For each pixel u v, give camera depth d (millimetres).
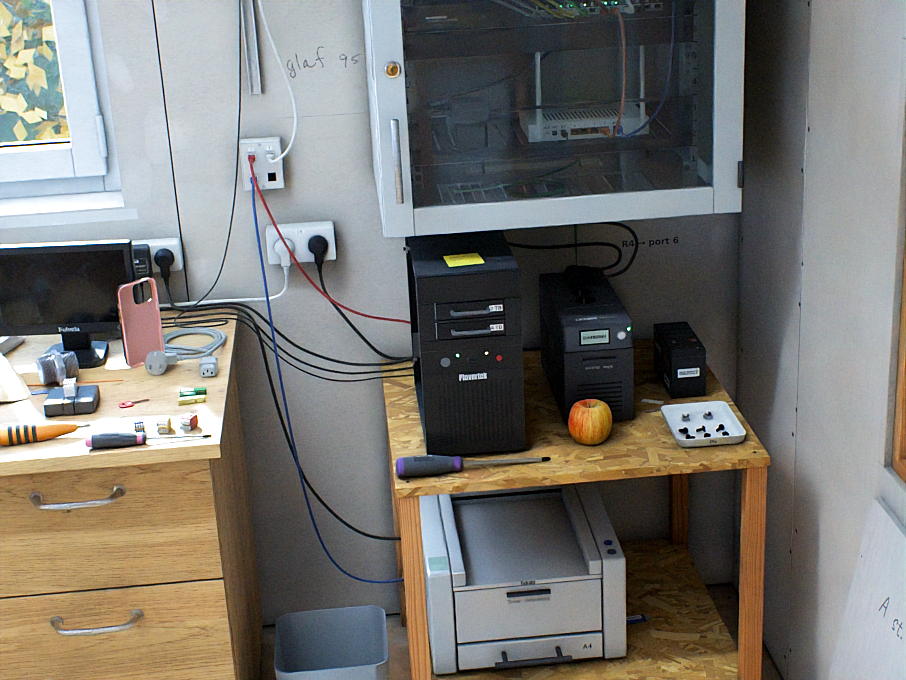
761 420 2916
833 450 2484
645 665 2737
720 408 2657
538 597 2692
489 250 2530
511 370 2482
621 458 2503
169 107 2779
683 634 2828
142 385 2514
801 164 2535
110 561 2362
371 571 3163
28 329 2618
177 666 2441
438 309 2432
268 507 3087
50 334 2622
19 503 2313
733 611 3158
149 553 2364
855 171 2272
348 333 2969
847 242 2333
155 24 2728
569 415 2560
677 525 3140
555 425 2642
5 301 2600
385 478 3089
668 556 3109
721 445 2531
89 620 2396
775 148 2679
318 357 2981
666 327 2809
